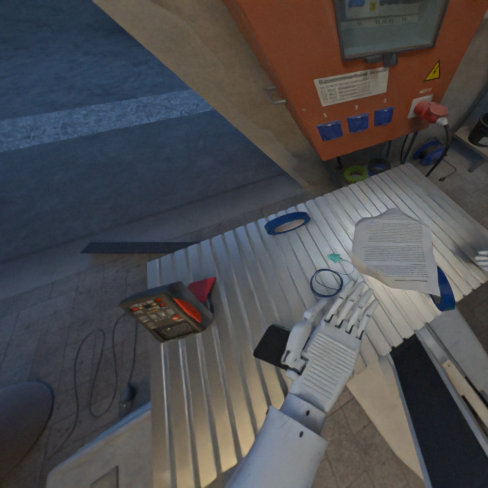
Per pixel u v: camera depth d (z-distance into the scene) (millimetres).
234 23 392
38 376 764
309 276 440
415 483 641
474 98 1189
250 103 564
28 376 763
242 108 567
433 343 507
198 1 344
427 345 509
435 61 445
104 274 993
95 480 524
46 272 990
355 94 427
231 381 333
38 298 921
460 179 1470
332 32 291
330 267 463
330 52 317
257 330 377
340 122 492
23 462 642
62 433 681
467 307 955
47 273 987
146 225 1163
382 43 381
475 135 1268
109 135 1653
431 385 386
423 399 367
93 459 544
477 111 1404
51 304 909
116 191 1309
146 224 1167
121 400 708
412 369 439
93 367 784
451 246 494
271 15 242
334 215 539
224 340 367
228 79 481
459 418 315
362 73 384
